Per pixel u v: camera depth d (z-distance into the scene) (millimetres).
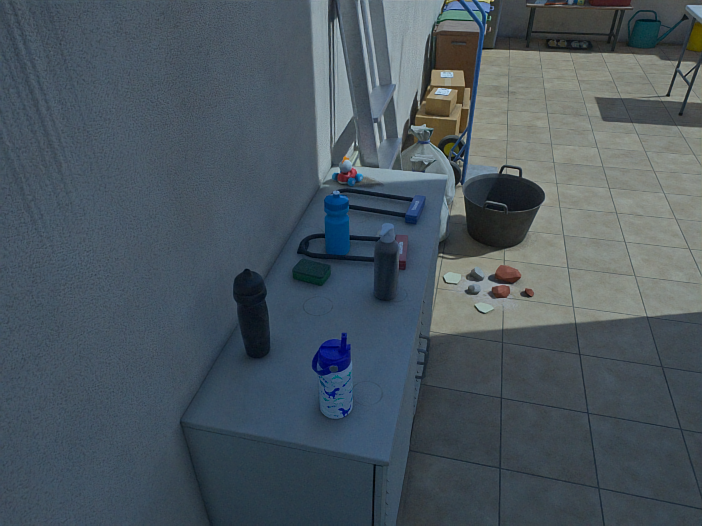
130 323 954
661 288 2814
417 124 4077
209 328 1266
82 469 879
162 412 1104
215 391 1243
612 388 2285
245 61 1271
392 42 3169
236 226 1341
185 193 1080
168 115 986
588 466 1993
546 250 3096
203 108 1107
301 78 1675
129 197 904
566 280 2873
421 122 4061
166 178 1006
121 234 896
